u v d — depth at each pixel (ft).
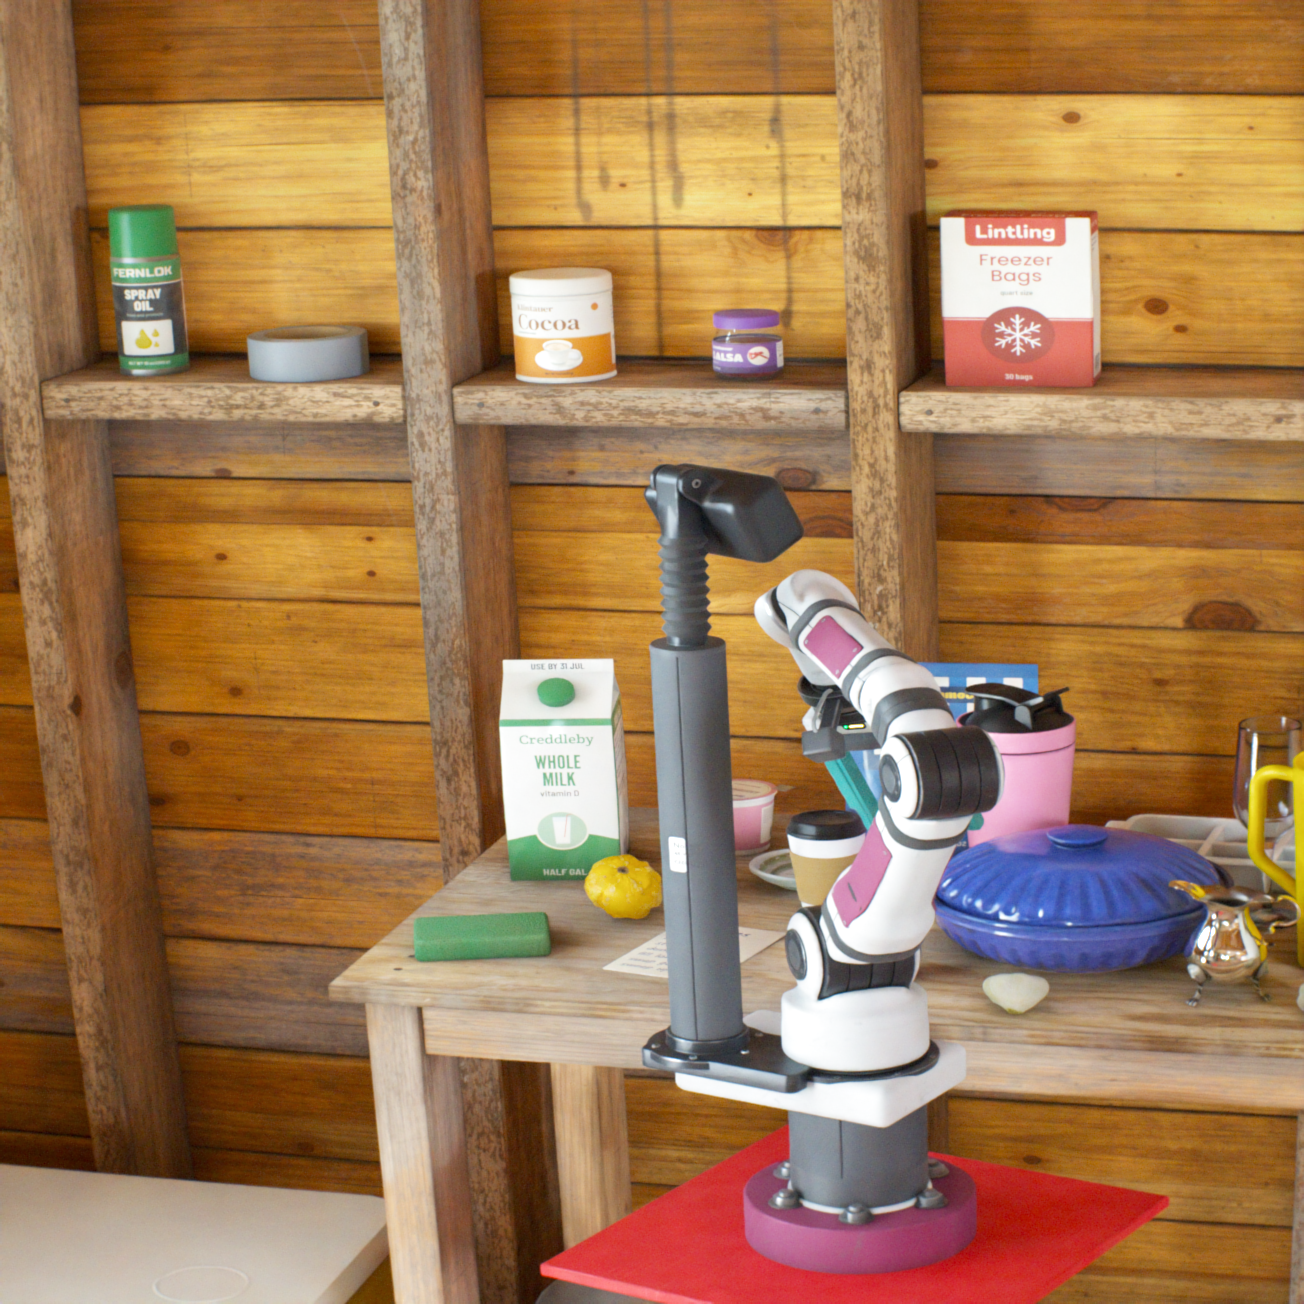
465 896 10.189
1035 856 9.361
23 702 12.103
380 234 11.140
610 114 10.794
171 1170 12.405
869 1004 8.313
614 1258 8.566
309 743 11.853
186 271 11.364
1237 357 10.540
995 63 10.419
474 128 10.804
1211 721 10.973
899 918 8.006
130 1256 10.439
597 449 11.199
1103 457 10.762
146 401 11.026
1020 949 9.196
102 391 11.055
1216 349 10.549
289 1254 10.433
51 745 11.558
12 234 10.942
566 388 10.640
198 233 11.306
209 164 11.208
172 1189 10.961
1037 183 10.514
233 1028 12.339
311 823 11.961
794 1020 8.382
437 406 10.763
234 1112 12.470
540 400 10.670
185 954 12.283
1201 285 10.492
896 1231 8.386
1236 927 8.994
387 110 10.467
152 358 11.121
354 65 10.962
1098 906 9.145
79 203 11.303
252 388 10.912
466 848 11.276
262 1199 10.865
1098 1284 11.781
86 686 11.578
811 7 10.508
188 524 11.683
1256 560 10.746
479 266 10.924
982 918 9.212
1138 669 10.978
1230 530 10.735
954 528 10.973
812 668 8.414
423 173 10.508
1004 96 10.446
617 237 10.933
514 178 10.951
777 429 11.014
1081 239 10.199
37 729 11.558
